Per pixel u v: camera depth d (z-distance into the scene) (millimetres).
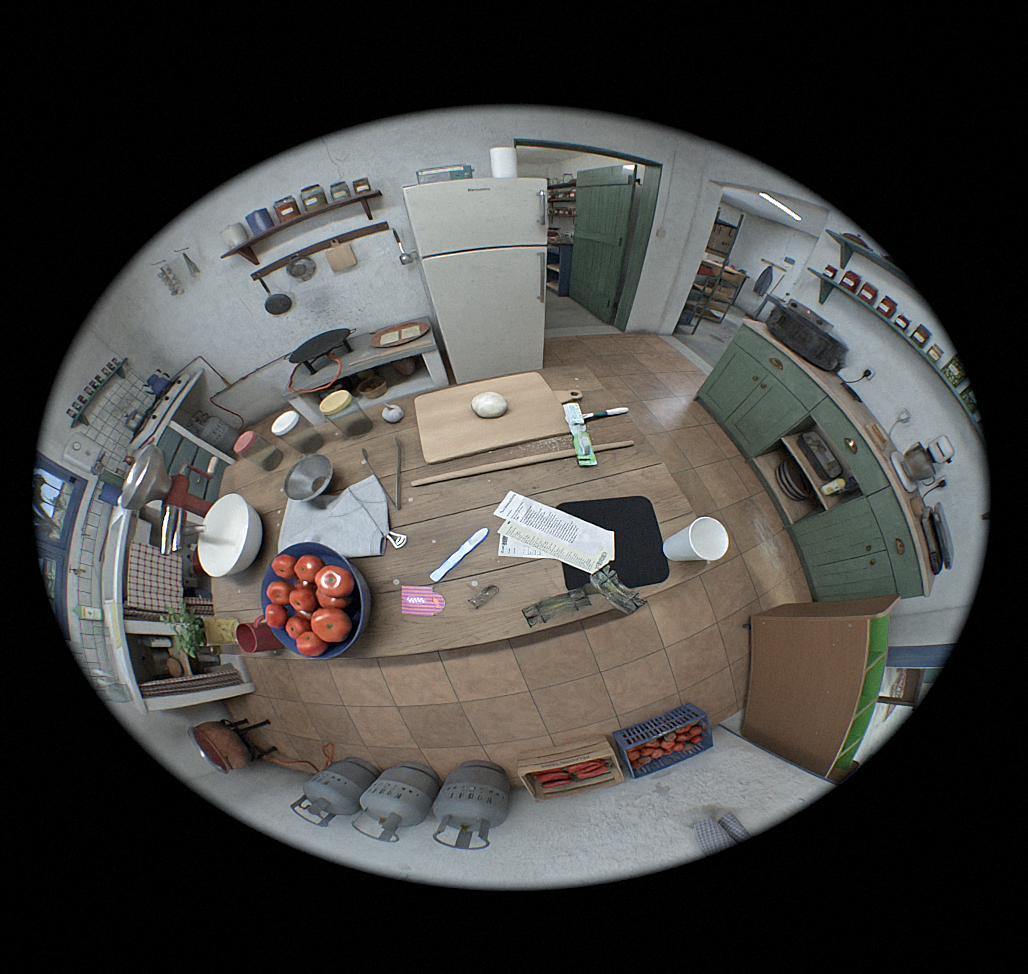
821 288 398
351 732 792
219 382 1242
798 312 548
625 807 333
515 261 837
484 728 850
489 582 474
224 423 1460
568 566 478
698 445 1471
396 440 593
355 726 816
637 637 1029
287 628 340
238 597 452
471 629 436
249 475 620
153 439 674
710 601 1066
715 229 1570
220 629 350
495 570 494
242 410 1630
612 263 1493
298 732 734
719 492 1324
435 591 469
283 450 649
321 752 680
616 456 580
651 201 645
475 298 1024
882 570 466
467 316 1128
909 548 321
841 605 512
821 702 304
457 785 505
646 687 904
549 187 1281
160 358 670
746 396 1164
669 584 451
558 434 599
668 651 978
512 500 543
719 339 2156
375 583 477
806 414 826
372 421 665
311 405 1475
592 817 313
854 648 305
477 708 905
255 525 468
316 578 350
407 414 666
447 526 525
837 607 517
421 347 1315
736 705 755
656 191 525
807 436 1023
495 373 1615
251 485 602
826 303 472
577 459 580
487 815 330
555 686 949
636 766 598
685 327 2235
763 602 1017
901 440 427
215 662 796
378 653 413
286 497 575
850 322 411
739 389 1197
